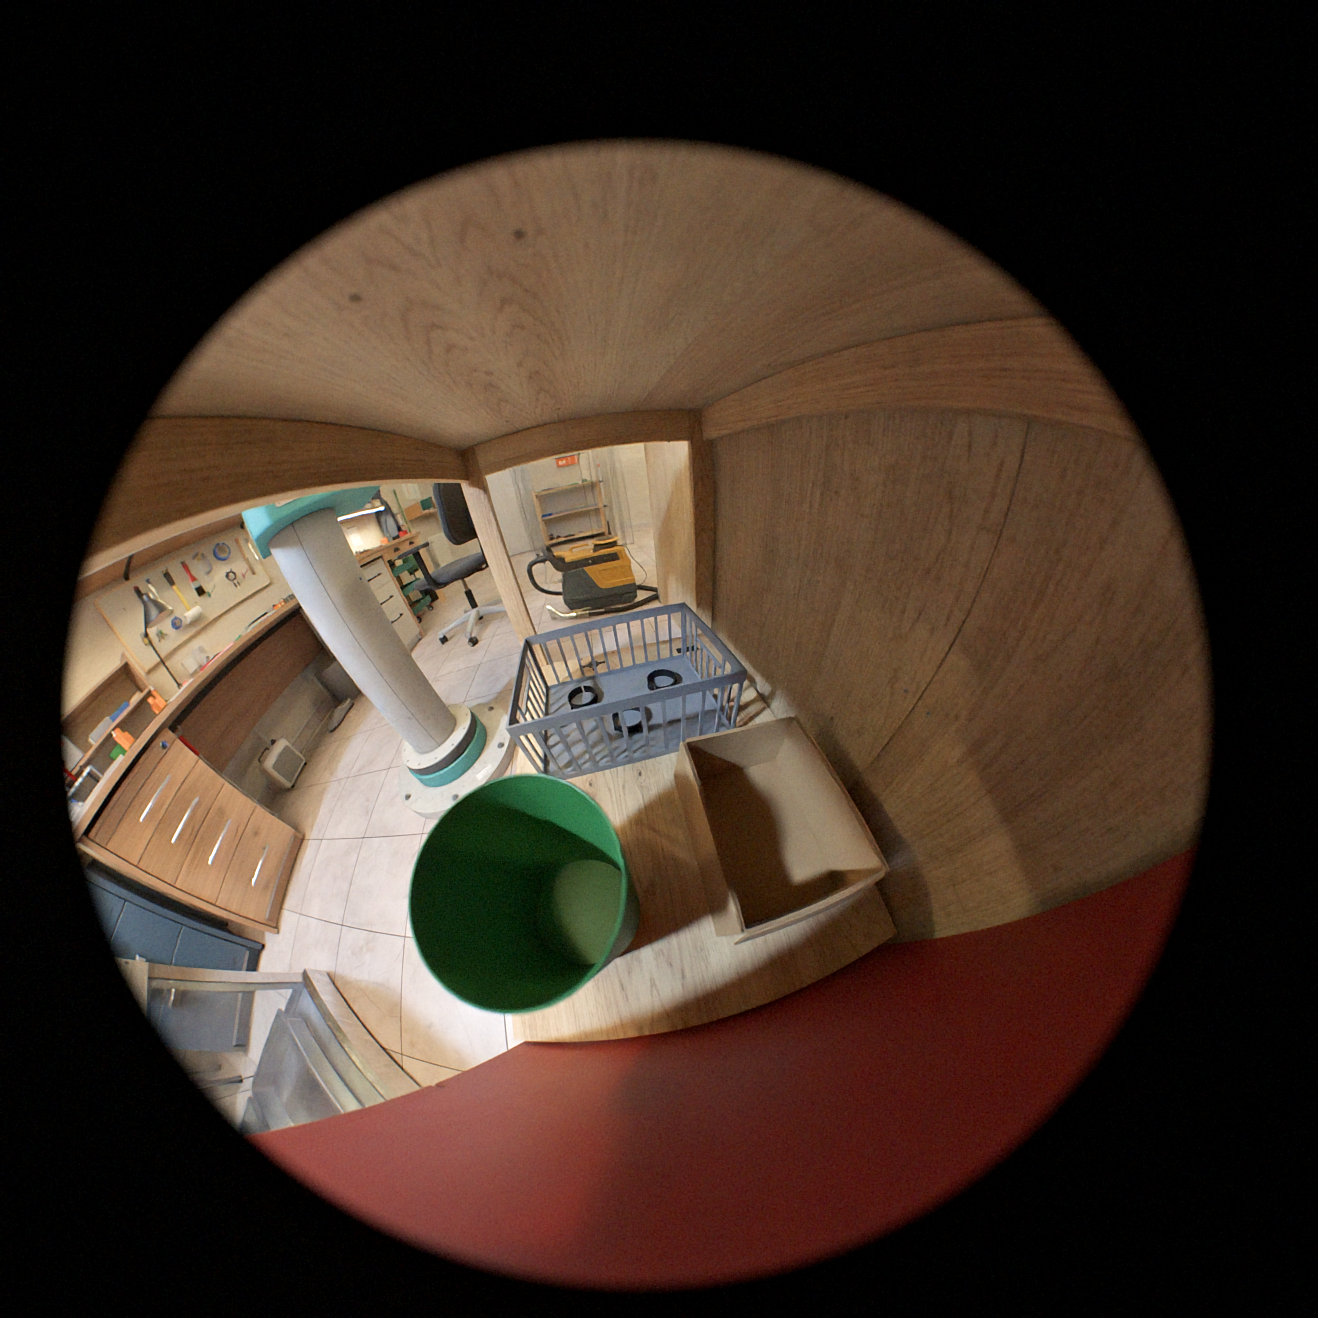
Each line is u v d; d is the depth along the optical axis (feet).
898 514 0.594
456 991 0.384
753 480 1.312
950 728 0.622
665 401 1.134
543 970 0.750
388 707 1.829
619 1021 0.770
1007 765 0.407
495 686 3.697
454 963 0.491
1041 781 0.289
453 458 1.142
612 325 0.362
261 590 2.366
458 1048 0.891
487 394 0.632
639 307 0.286
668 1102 0.285
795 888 1.066
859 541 0.816
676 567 3.400
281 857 1.557
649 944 1.009
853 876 0.905
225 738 1.659
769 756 1.545
